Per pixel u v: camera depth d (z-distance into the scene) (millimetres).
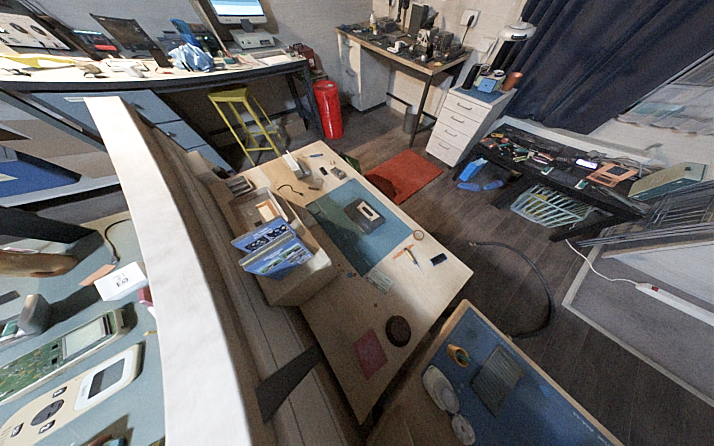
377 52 1807
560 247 1472
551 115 1479
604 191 1205
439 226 1547
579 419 405
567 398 419
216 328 230
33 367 440
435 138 1827
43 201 1570
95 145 1281
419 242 640
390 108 2700
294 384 288
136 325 485
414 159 2040
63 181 1420
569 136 1457
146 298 354
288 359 311
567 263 1400
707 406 1053
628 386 1054
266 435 214
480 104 1374
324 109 1903
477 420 390
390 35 1912
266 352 272
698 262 1180
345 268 579
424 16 1729
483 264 1368
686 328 1220
